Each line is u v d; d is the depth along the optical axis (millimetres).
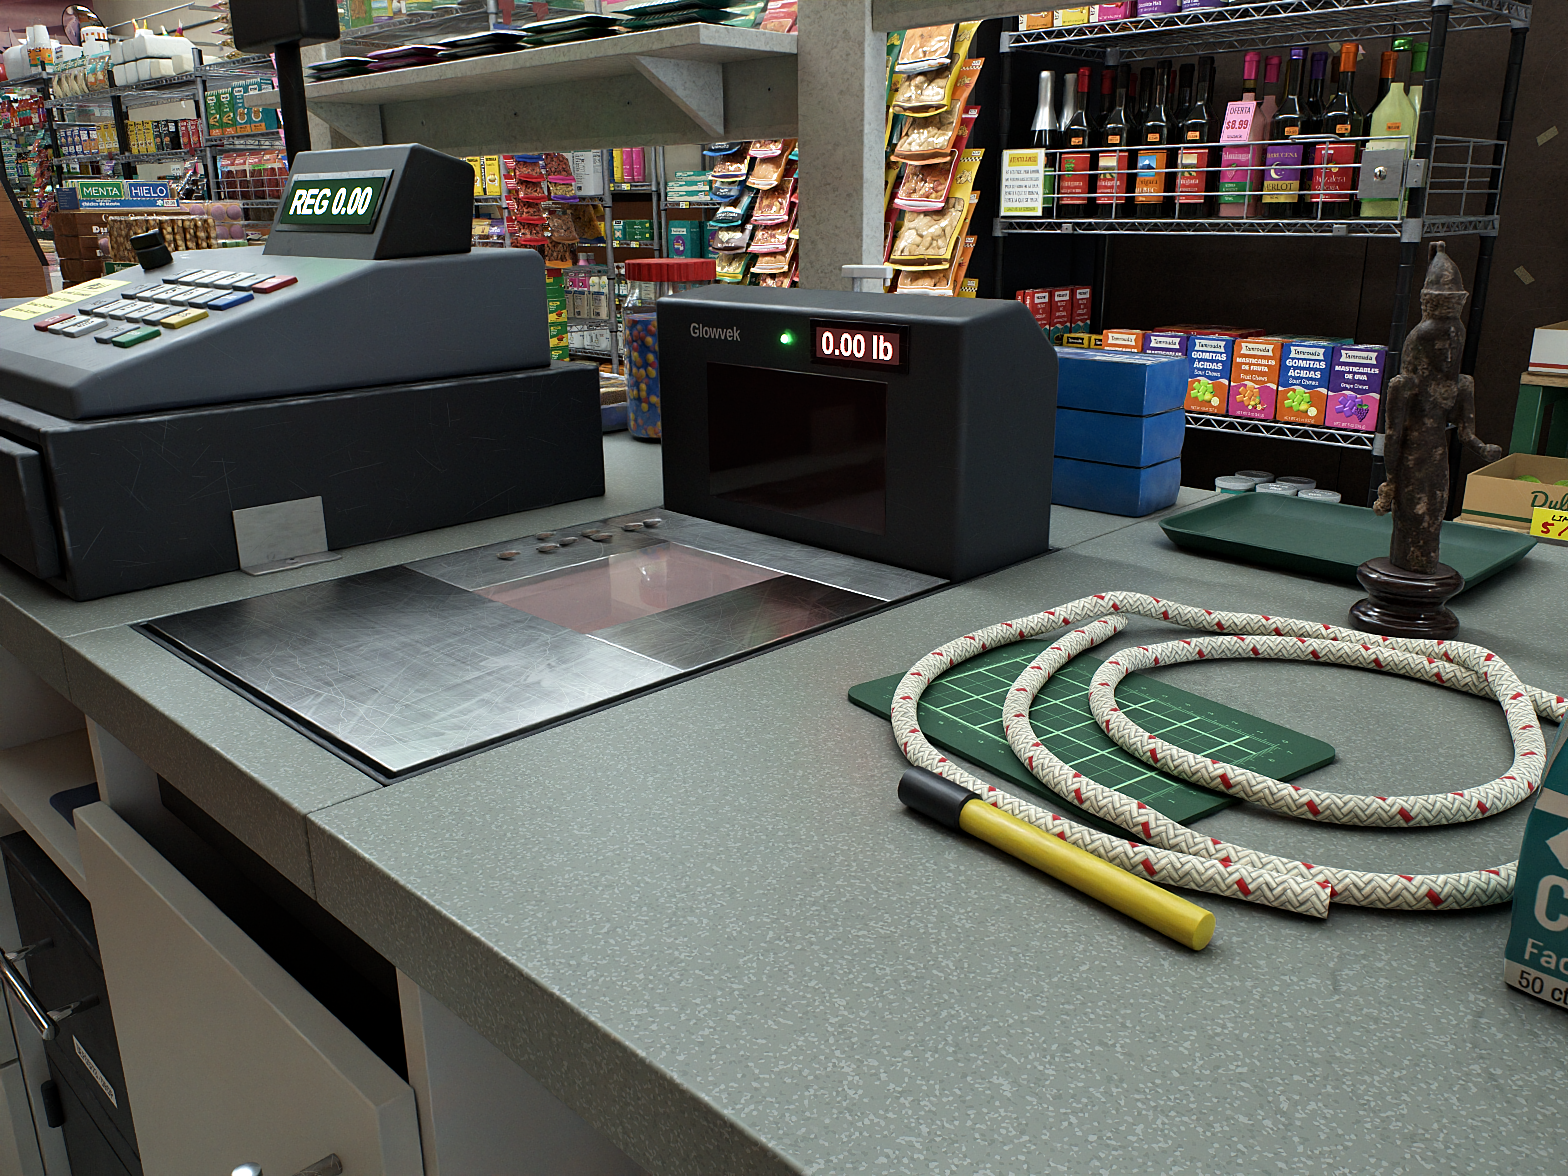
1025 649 648
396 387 875
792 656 651
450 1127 520
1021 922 409
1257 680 613
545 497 975
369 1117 510
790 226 3090
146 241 1043
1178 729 548
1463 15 2451
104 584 758
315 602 745
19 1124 1219
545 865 448
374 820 482
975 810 457
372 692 606
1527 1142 312
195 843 811
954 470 762
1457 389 646
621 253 7044
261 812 521
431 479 901
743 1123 321
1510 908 415
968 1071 340
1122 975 381
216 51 10088
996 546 802
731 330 874
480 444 924
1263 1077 336
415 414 881
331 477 847
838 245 1254
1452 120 2684
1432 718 566
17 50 7843
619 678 621
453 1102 519
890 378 782
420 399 882
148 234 1041
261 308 813
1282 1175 302
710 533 892
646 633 685
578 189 4520
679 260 1214
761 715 577
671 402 937
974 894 426
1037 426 807
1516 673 619
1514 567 795
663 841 464
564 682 616
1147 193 2538
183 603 748
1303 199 2361
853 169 1219
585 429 989
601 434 1001
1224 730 547
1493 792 471
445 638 680
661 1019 362
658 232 6240
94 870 751
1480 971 381
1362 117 2255
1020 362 779
